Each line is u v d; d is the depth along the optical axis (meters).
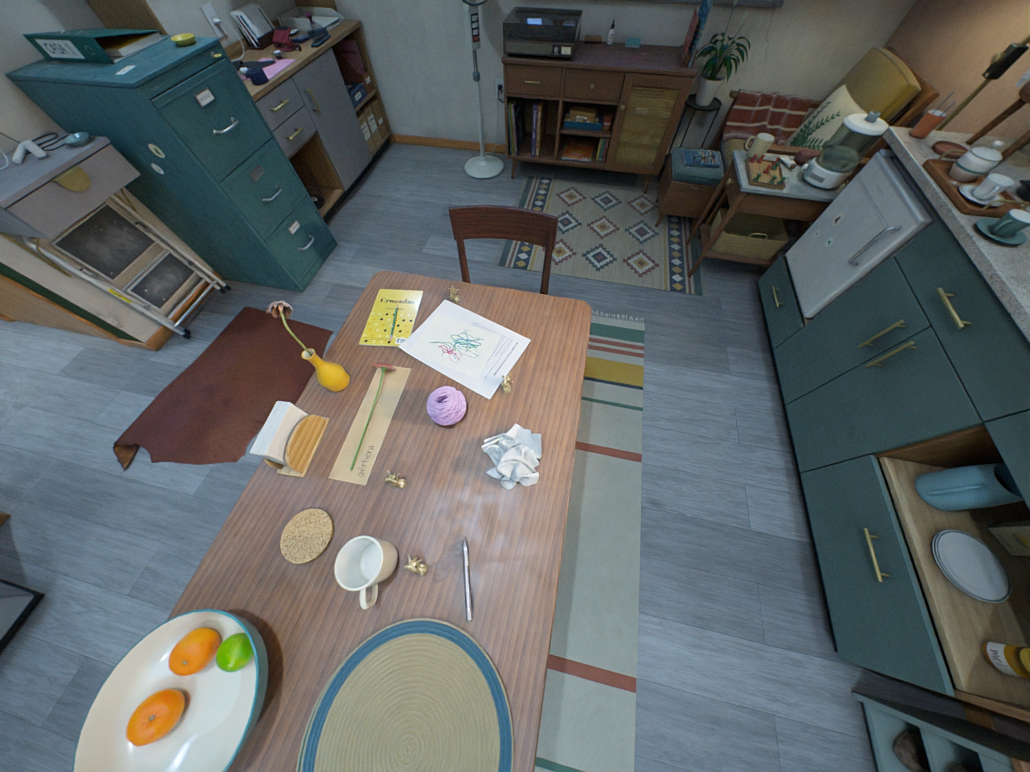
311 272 2.020
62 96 1.176
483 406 0.773
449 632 0.553
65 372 1.711
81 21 1.305
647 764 0.981
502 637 0.555
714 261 2.081
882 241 1.133
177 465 1.456
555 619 1.161
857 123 1.290
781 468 1.423
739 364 1.692
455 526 0.643
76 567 1.257
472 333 0.881
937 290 0.915
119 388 1.659
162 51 1.232
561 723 1.026
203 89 1.288
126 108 1.166
